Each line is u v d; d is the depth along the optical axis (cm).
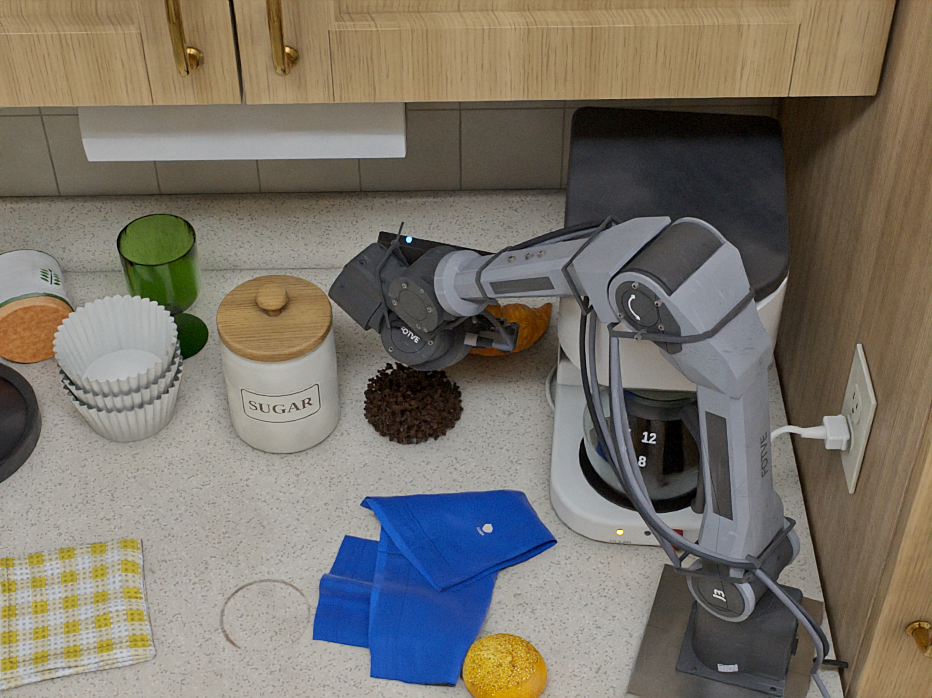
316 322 158.4
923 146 120.5
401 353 149.6
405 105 148.9
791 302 168.1
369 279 147.1
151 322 167.6
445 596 152.7
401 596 151.3
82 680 147.9
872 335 136.0
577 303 138.4
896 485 129.3
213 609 153.2
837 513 149.3
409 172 177.1
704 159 145.4
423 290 140.6
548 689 147.1
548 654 149.6
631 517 155.3
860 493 140.8
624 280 121.5
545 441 167.4
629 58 128.7
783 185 143.1
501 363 175.0
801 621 135.8
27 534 159.3
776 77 130.2
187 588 154.8
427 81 129.9
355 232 181.3
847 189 143.7
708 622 142.1
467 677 145.6
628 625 151.8
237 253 183.2
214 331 178.5
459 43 127.4
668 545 135.5
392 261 148.3
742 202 141.3
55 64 128.1
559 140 174.3
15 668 147.9
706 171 144.2
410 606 150.5
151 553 157.7
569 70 129.4
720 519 133.3
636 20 126.3
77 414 170.1
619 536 156.4
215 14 125.1
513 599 153.9
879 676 142.0
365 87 130.2
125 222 179.7
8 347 172.3
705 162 145.1
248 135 143.3
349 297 149.3
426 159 175.9
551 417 169.6
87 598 153.3
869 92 131.4
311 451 166.5
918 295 122.4
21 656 148.7
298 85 129.9
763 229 138.9
